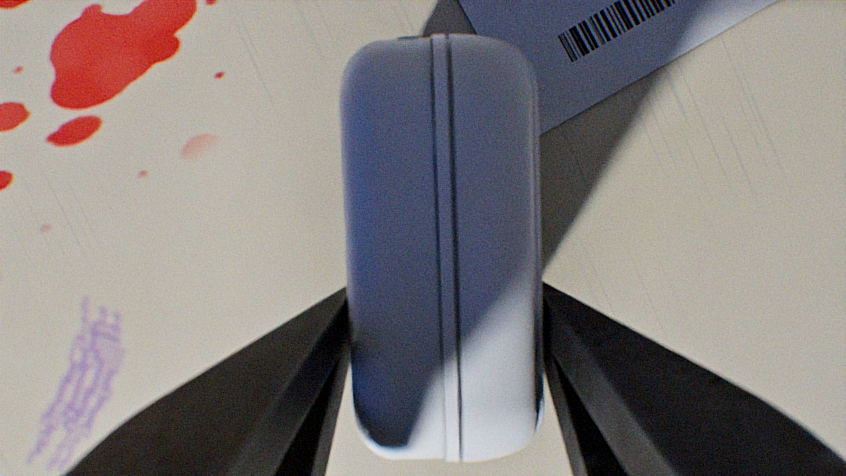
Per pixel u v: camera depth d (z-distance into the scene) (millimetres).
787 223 193
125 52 194
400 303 112
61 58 194
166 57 194
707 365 197
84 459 75
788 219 193
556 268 196
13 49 195
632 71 190
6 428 205
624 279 196
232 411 85
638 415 80
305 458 109
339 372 123
